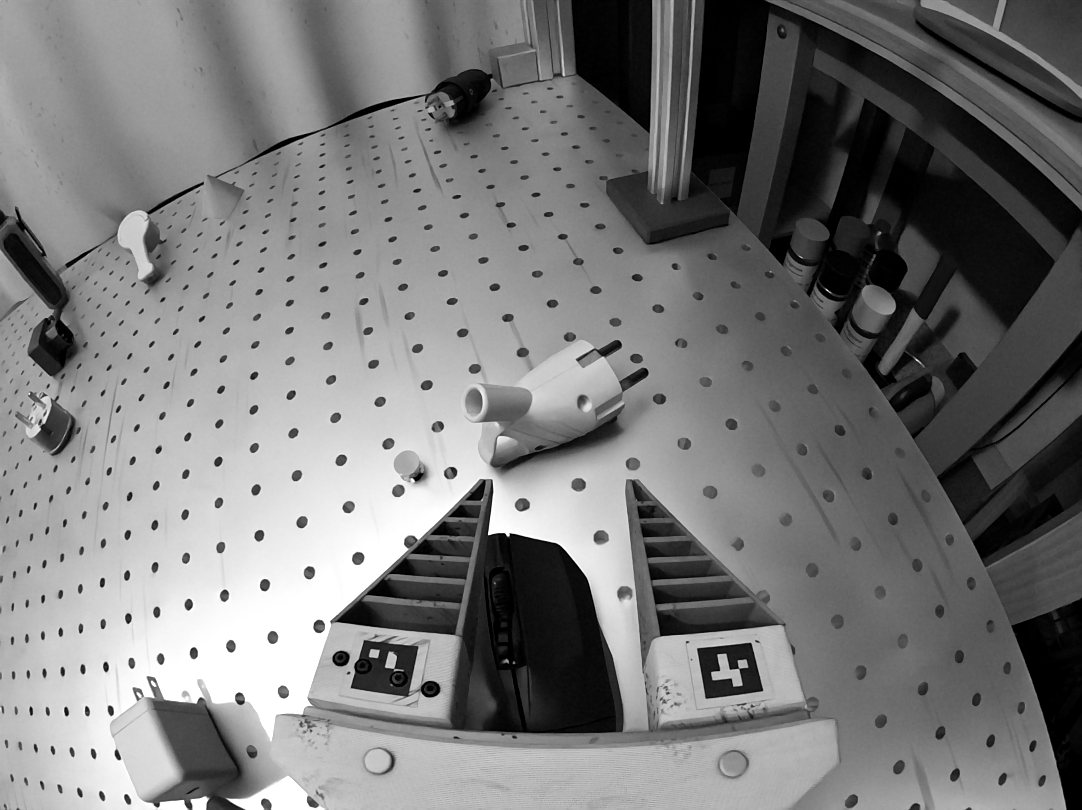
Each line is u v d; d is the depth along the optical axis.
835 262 0.722
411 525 0.209
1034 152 0.236
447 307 0.276
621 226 0.301
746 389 0.230
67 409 0.273
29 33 0.189
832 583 0.176
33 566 0.201
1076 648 0.469
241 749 0.154
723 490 0.204
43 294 0.327
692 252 0.283
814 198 1.138
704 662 0.098
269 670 0.175
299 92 0.401
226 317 0.296
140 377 0.278
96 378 0.285
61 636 0.178
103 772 0.135
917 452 0.200
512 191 0.332
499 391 0.183
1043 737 0.107
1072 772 0.381
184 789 0.118
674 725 0.089
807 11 0.404
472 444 0.228
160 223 0.397
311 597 0.193
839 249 0.802
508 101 0.420
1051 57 0.297
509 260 0.292
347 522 0.212
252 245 0.339
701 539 0.194
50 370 0.291
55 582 0.196
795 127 0.594
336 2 0.349
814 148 1.085
